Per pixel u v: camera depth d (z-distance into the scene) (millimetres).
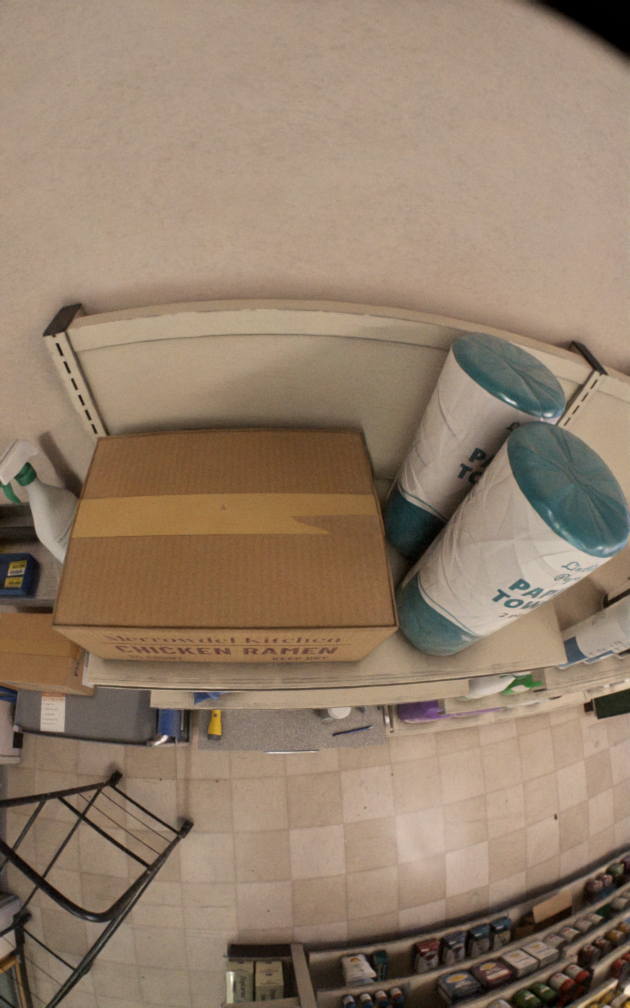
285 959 1323
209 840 1746
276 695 705
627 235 163
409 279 314
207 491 377
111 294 335
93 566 344
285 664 432
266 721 1186
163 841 1740
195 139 185
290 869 1668
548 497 192
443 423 309
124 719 1237
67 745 1957
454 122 137
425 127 152
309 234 280
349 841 1723
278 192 239
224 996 1215
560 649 424
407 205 235
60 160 180
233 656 402
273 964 1283
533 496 196
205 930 1510
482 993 805
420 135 161
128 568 343
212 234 281
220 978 1365
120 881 1627
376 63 98
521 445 211
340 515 362
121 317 318
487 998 699
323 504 368
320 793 1846
